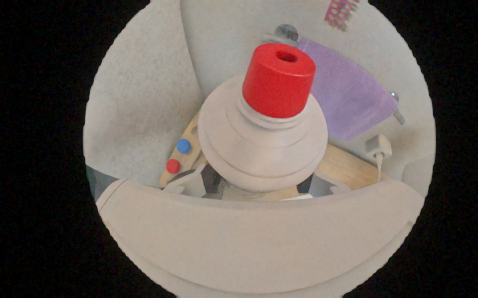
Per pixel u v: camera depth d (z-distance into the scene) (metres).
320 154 0.056
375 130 0.234
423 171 0.081
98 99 0.053
